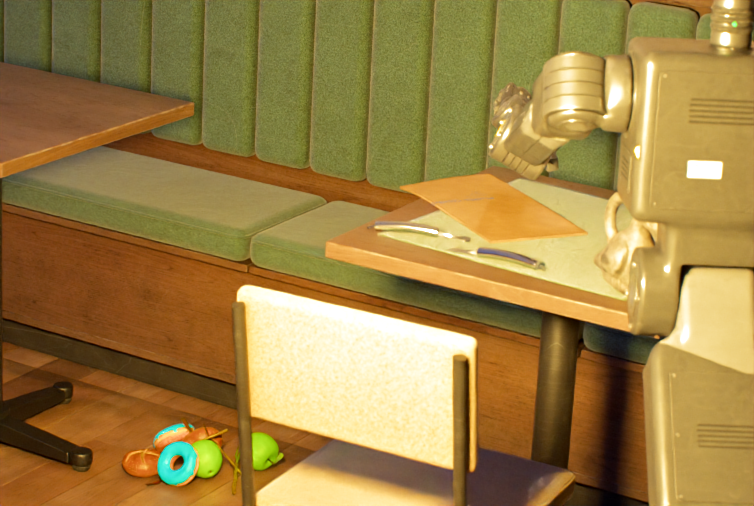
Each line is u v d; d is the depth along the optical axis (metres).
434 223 3.819
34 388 4.989
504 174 4.163
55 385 4.899
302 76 4.995
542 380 3.862
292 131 5.042
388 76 4.865
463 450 3.085
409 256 3.631
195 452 4.492
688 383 3.030
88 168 5.107
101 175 5.056
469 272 3.566
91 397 4.954
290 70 5.004
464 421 3.067
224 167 5.260
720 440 2.993
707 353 3.055
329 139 4.991
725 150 3.021
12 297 5.166
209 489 4.499
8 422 4.637
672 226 3.063
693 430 2.997
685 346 3.057
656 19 4.482
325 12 4.915
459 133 4.800
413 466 3.510
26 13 5.392
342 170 4.992
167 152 5.344
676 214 3.042
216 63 5.113
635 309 3.114
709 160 3.023
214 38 5.099
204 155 5.285
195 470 4.487
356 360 3.140
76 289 5.051
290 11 4.966
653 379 3.041
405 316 4.570
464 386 3.042
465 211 3.886
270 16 4.999
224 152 5.250
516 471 3.513
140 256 4.923
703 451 2.984
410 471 3.490
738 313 3.075
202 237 4.749
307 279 4.654
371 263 3.649
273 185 5.066
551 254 3.681
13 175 5.029
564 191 4.065
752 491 2.960
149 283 4.927
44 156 4.157
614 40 4.548
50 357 5.186
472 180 4.091
